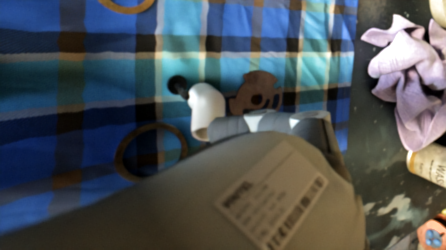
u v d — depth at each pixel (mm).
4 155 167
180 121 238
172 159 233
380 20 425
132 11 201
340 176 54
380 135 453
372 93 430
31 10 166
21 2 163
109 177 200
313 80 350
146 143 216
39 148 174
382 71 404
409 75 449
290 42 322
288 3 314
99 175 195
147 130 217
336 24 366
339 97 383
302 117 90
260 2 289
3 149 166
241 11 275
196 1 240
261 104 300
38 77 170
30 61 167
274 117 94
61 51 175
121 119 202
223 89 268
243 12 277
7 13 161
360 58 405
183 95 202
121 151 201
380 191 468
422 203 571
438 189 612
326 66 362
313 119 85
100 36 188
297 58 331
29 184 174
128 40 201
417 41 411
